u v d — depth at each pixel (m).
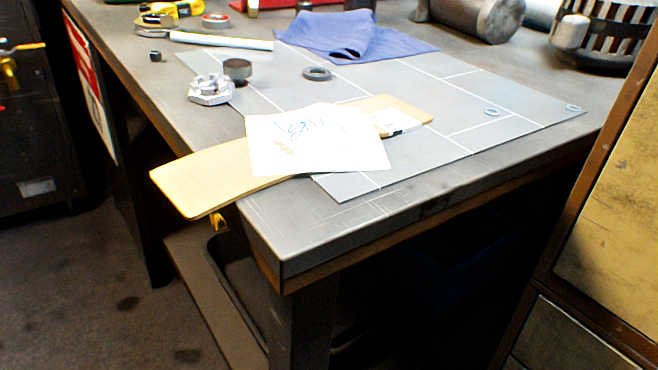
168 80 0.519
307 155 0.383
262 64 0.579
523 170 0.429
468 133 0.450
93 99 1.152
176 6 0.729
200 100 0.467
